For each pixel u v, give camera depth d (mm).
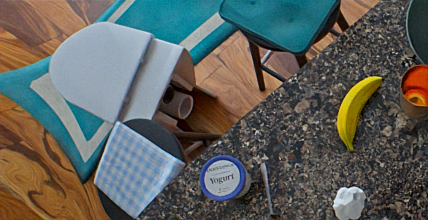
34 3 1786
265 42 1087
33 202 1542
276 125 752
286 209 715
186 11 1794
